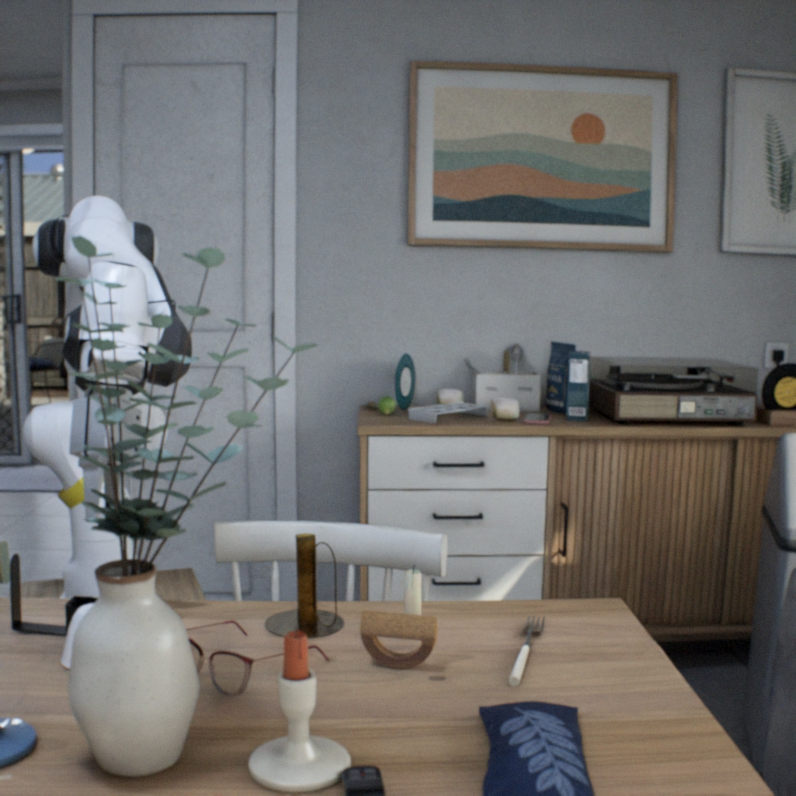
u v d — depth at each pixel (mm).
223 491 2974
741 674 2788
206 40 2725
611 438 2567
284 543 1500
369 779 783
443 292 2905
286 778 793
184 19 2709
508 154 2830
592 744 882
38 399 9012
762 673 2195
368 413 2748
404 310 2907
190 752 851
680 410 2575
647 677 1037
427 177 2827
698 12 2796
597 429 2550
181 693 797
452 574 2605
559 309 2936
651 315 2958
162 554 2998
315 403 2941
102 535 1593
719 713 2527
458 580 2609
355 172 2823
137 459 1152
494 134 2816
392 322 2911
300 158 2805
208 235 2831
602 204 2874
